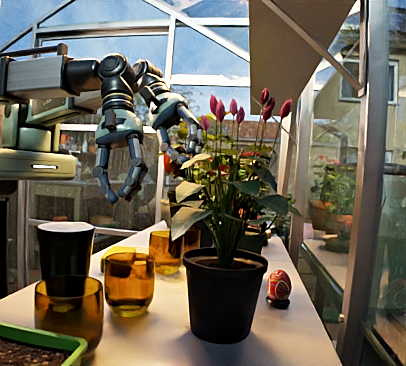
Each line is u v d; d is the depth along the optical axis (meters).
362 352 1.047
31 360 0.265
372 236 0.415
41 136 0.972
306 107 1.045
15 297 0.478
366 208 0.415
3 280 1.104
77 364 0.277
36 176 0.929
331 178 1.185
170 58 1.761
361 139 0.428
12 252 2.943
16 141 0.928
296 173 1.058
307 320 0.486
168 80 1.766
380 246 1.011
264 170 0.438
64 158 1.031
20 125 0.949
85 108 0.839
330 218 1.149
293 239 1.066
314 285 1.203
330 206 1.161
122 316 0.459
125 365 0.336
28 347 0.287
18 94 0.619
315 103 8.981
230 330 0.398
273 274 0.542
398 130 8.671
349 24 9.121
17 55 0.632
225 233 0.435
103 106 0.555
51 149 1.049
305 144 1.050
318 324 0.472
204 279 0.392
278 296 0.529
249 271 0.386
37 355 0.275
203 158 0.421
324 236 1.171
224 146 9.384
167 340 0.401
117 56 0.574
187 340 0.406
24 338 0.296
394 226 1.000
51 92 0.611
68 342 0.292
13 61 0.602
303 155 1.052
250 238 0.619
